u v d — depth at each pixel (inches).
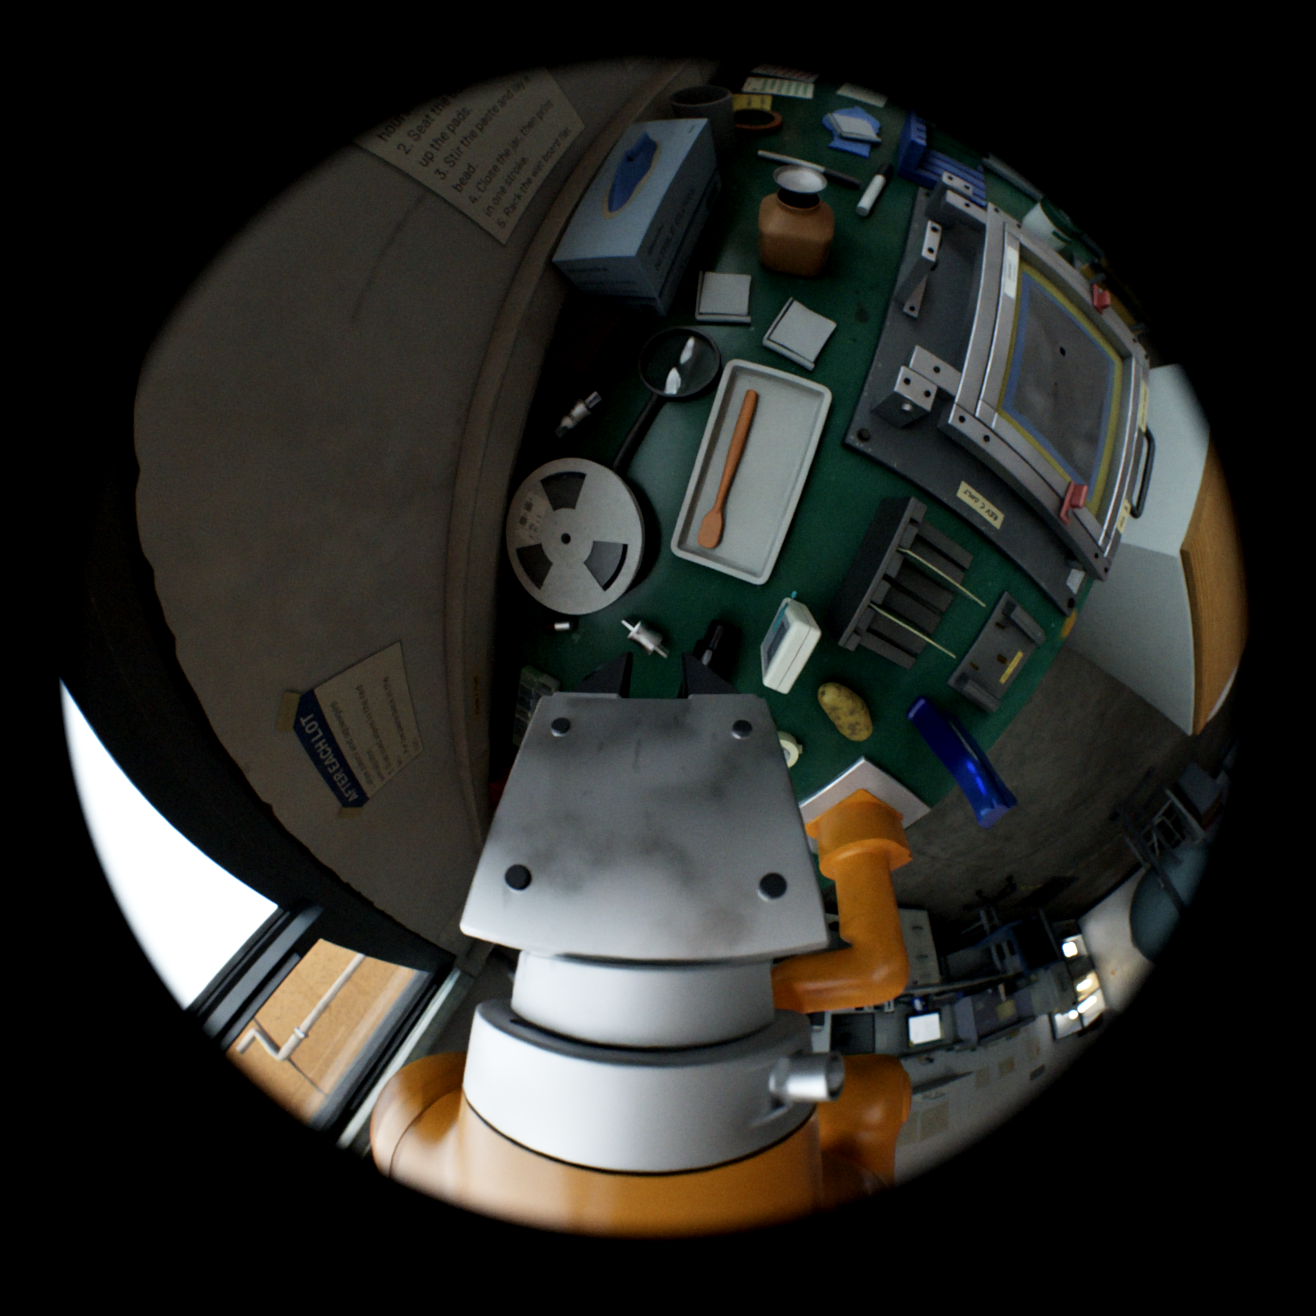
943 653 11.40
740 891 2.09
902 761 14.03
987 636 10.13
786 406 9.65
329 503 5.93
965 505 8.39
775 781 2.98
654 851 2.43
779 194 3.44
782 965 9.73
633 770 3.16
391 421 6.54
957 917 59.81
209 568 2.83
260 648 4.97
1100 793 28.62
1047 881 43.07
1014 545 8.01
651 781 3.05
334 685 8.22
